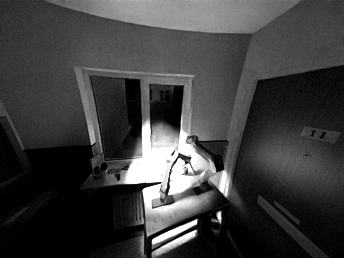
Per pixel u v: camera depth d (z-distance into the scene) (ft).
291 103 2.754
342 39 2.214
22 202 3.500
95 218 4.876
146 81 3.764
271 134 3.126
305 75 2.588
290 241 3.033
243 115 3.831
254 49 3.542
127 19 3.005
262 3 2.621
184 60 3.560
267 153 3.239
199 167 4.924
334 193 2.348
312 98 2.485
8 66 3.117
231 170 4.453
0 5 2.857
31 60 3.116
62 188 4.266
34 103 3.382
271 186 3.214
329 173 2.357
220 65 3.766
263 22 3.198
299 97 2.643
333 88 2.294
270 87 3.159
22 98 3.323
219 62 3.734
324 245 2.578
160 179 3.844
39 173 3.989
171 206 2.845
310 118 2.501
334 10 2.339
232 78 3.954
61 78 3.277
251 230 3.966
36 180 4.045
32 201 3.491
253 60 3.545
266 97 3.244
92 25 3.045
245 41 3.673
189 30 3.342
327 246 2.550
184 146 4.814
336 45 2.215
